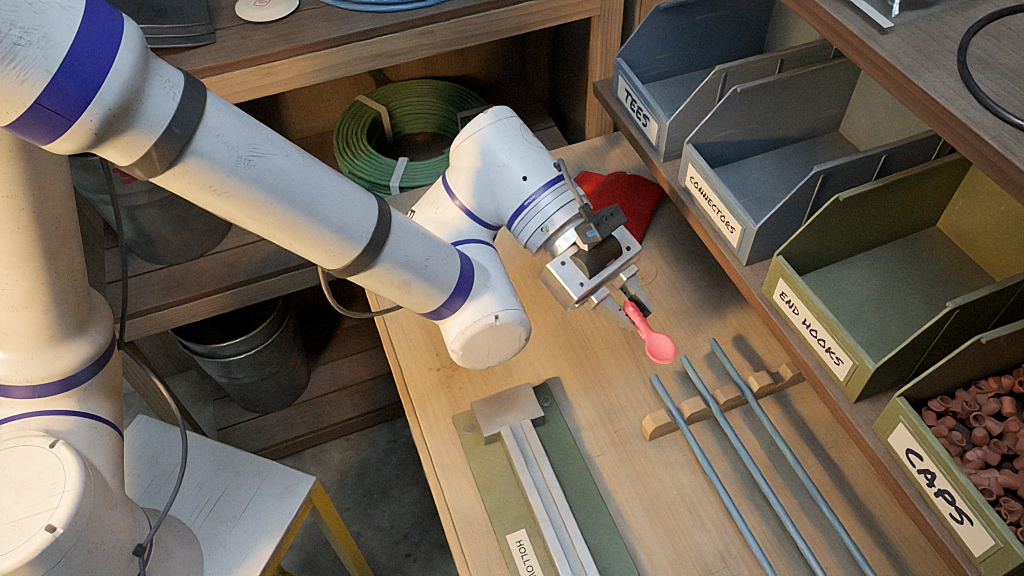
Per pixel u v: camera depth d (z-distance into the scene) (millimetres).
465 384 1101
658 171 904
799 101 858
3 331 770
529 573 915
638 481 998
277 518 1033
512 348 854
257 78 1173
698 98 845
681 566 927
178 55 1149
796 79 828
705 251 1253
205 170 567
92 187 1313
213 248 1532
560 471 1000
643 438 1038
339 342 2137
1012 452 628
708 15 948
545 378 1104
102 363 868
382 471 1990
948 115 473
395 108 1681
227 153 571
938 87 485
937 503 614
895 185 722
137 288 1472
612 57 1407
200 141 554
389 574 1819
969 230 783
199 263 1509
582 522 955
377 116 1656
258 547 1009
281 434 1956
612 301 861
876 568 919
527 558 927
